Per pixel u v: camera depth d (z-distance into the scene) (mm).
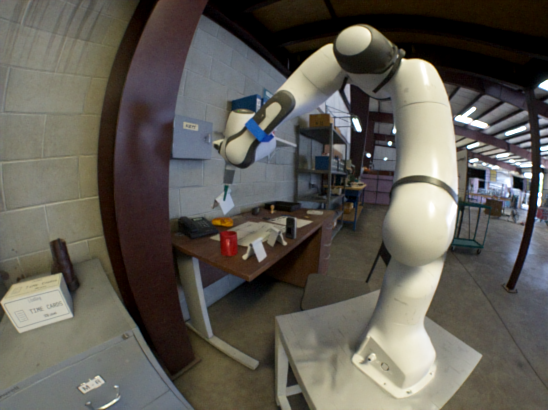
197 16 425
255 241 760
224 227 1209
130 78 348
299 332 414
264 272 1894
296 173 2586
